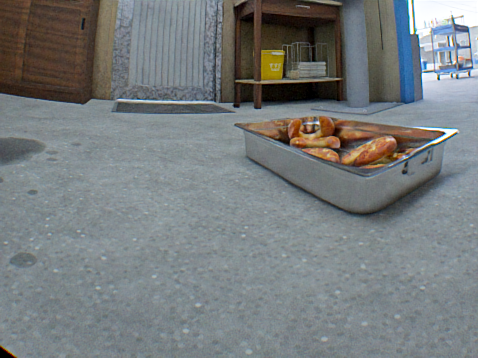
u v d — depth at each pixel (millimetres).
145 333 101
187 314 137
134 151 660
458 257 183
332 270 215
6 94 1085
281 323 134
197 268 216
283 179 536
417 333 94
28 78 1194
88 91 1476
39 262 142
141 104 1617
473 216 259
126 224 287
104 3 1813
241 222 342
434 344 75
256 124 786
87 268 166
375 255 232
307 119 876
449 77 3720
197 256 241
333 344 102
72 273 148
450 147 607
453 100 1435
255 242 285
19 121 675
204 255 245
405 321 113
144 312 127
